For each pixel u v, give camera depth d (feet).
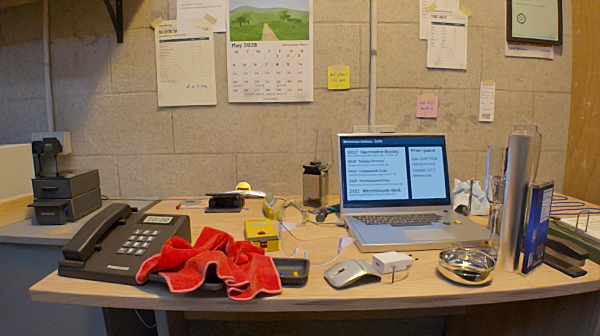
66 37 3.592
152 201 3.659
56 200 2.816
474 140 3.791
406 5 3.546
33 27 3.566
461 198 3.075
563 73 3.652
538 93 3.695
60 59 3.634
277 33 3.580
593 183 3.372
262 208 3.330
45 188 2.759
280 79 3.662
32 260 2.551
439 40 3.591
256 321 4.174
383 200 2.945
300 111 3.740
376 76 3.675
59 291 1.666
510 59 3.633
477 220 2.839
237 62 3.631
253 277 1.759
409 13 3.560
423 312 3.576
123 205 2.271
